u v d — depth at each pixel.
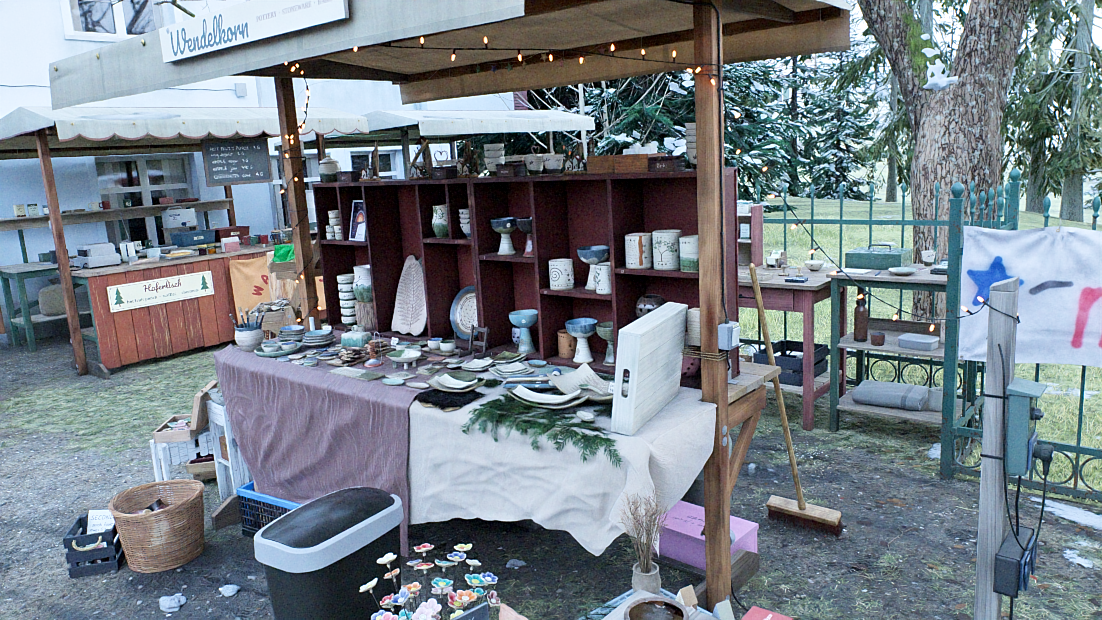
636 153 2.912
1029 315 3.469
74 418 5.680
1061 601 2.841
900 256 4.354
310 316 4.126
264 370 3.535
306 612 2.378
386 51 3.830
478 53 3.804
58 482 4.508
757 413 3.038
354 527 2.447
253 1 2.174
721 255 2.576
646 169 2.818
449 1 1.751
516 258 3.263
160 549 3.403
